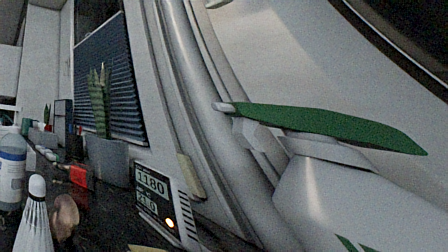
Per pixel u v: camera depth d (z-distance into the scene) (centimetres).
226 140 39.1
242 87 37.0
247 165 37.1
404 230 21.3
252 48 36.9
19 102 133.7
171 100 49.1
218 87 40.8
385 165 28.4
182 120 46.2
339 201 22.5
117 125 65.9
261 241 36.3
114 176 45.9
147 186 33.8
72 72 115.5
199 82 43.9
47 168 49.7
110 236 26.3
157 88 51.6
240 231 37.8
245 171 37.1
